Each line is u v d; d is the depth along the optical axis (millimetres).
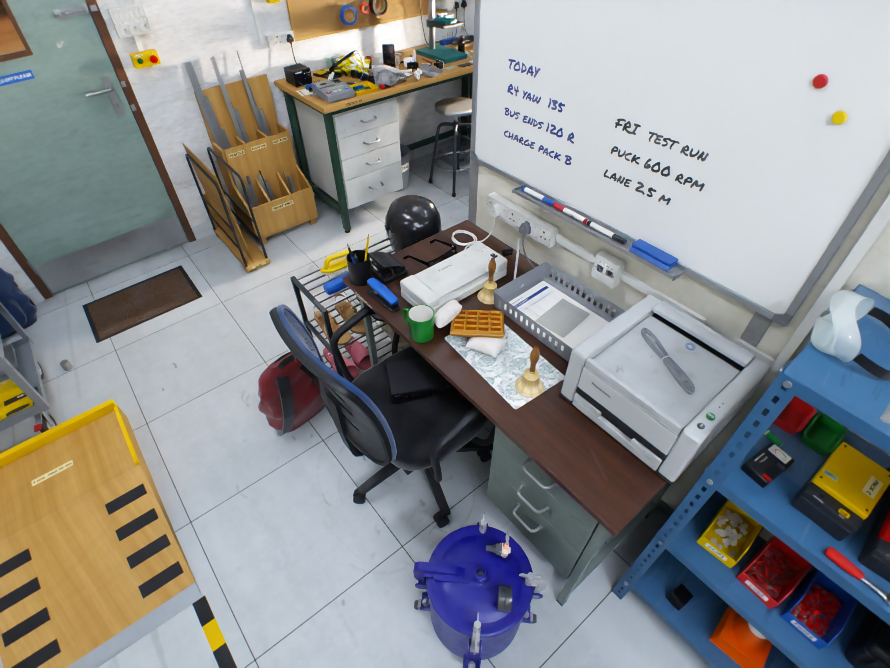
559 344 1424
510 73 1456
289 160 3139
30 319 2655
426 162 3988
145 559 1728
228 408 2255
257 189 3110
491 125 1624
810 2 833
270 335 2591
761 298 1167
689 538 1309
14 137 2328
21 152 2380
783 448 1106
